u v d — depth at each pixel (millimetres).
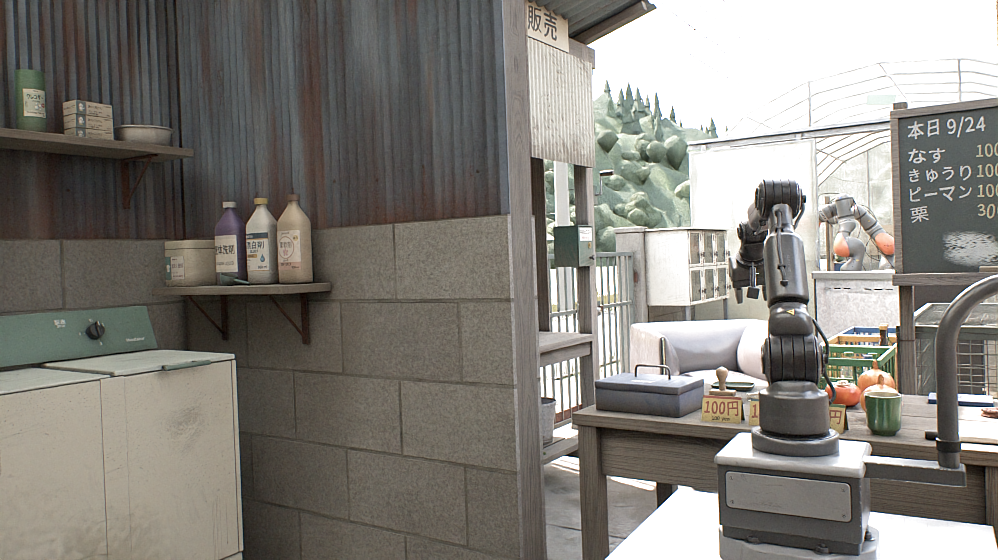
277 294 2059
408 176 1935
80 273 2193
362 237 2023
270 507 2264
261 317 2261
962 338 2657
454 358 1863
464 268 1838
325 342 2113
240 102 2292
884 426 1499
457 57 1842
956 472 1060
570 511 3302
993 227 2546
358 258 2033
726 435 1637
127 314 2167
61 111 2167
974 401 1749
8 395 1548
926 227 2655
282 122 2190
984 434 1424
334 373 2097
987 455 1373
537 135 3242
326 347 2111
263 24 2226
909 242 2686
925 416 1666
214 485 1938
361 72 2021
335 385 2096
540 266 3938
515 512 1776
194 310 2443
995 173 2539
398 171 1953
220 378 1960
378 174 1989
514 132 1798
